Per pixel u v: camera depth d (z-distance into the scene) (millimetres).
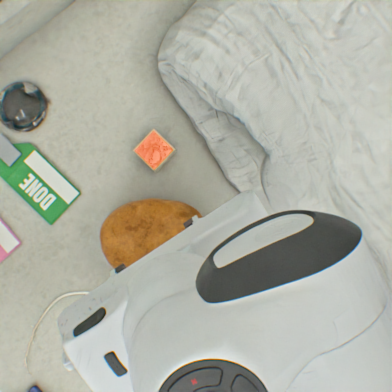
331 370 568
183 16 879
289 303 547
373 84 892
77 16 936
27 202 921
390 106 896
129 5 935
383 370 574
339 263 556
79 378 909
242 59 830
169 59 858
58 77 932
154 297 622
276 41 848
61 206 920
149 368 543
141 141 906
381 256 884
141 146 903
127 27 933
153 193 920
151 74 929
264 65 832
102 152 925
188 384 522
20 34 912
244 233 607
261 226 605
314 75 868
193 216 874
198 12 860
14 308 917
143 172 922
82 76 931
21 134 929
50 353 912
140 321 598
